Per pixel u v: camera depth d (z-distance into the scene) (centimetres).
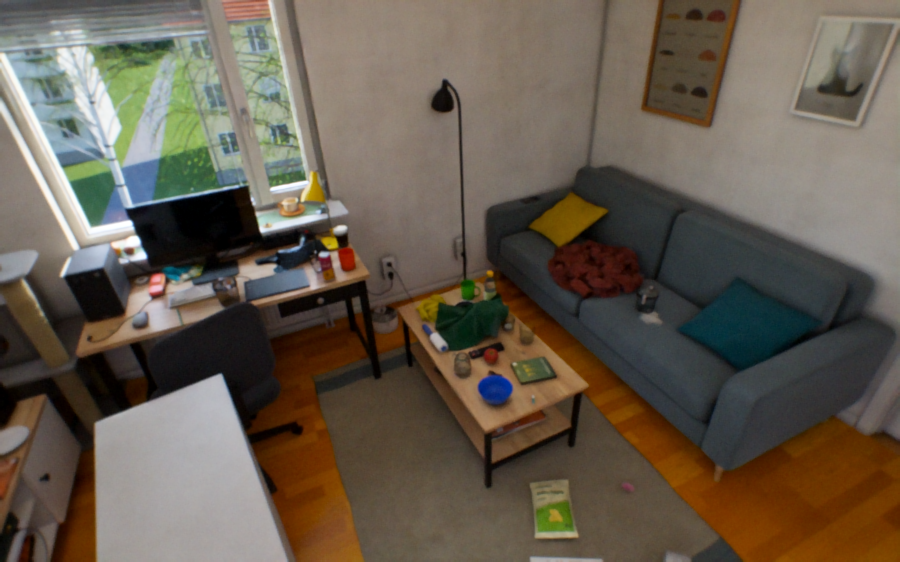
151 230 226.9
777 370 188.7
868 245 210.6
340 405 265.4
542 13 292.6
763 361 194.9
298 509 214.6
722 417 193.1
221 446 136.8
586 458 228.7
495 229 333.6
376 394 271.2
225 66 243.3
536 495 209.6
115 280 220.4
